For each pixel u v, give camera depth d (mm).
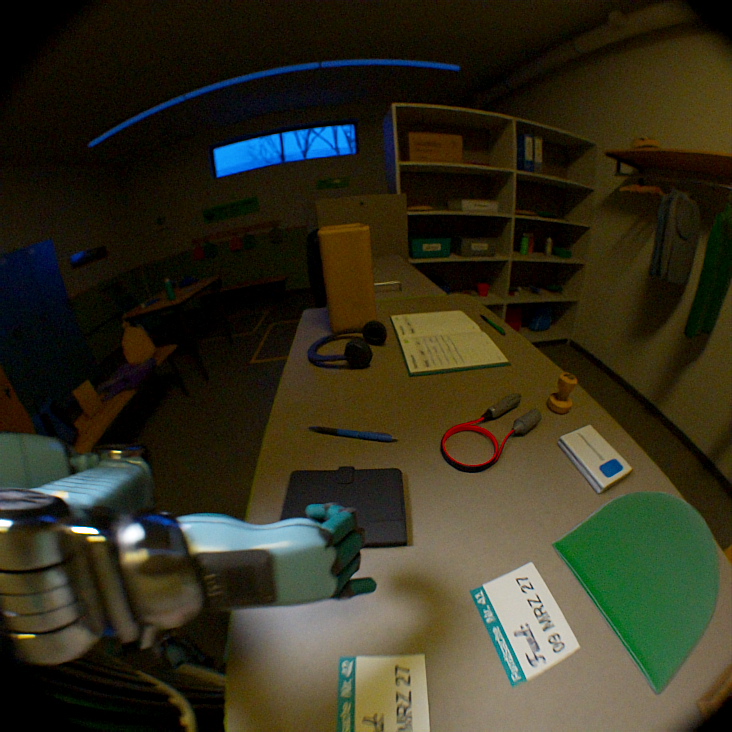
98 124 1266
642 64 644
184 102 1762
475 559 232
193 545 98
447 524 271
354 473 325
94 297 2596
